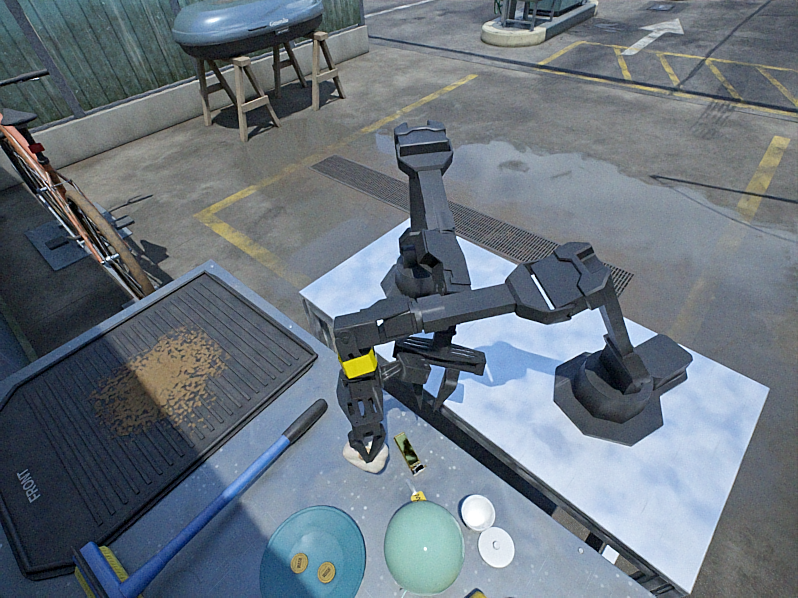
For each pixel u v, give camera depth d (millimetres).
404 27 6081
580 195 2683
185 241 2586
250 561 645
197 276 1124
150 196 3010
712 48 4596
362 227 2577
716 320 1895
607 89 3929
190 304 1052
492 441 789
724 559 1251
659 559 639
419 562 535
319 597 604
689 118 3386
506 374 892
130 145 3671
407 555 542
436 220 662
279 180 3061
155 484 734
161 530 685
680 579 620
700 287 2046
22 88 3055
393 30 5995
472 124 3553
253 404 837
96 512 704
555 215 2545
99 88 3387
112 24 3275
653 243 2303
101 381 901
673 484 715
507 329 979
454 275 610
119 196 3037
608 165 2931
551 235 2408
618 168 2894
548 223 2491
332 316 1043
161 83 3715
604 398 758
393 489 708
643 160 2953
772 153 2916
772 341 1796
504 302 547
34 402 873
